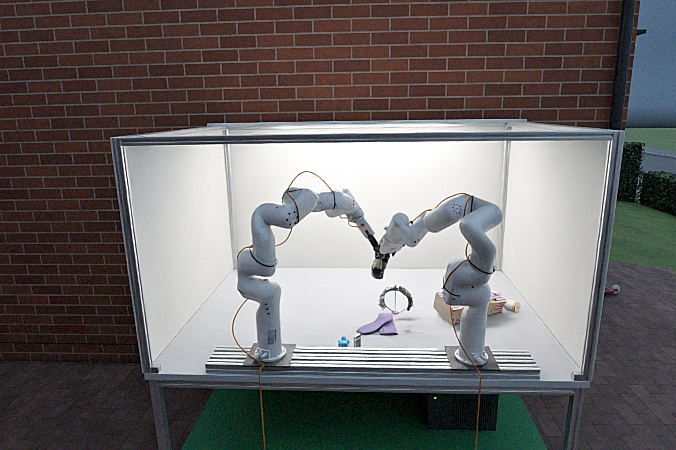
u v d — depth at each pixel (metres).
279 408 2.450
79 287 3.224
